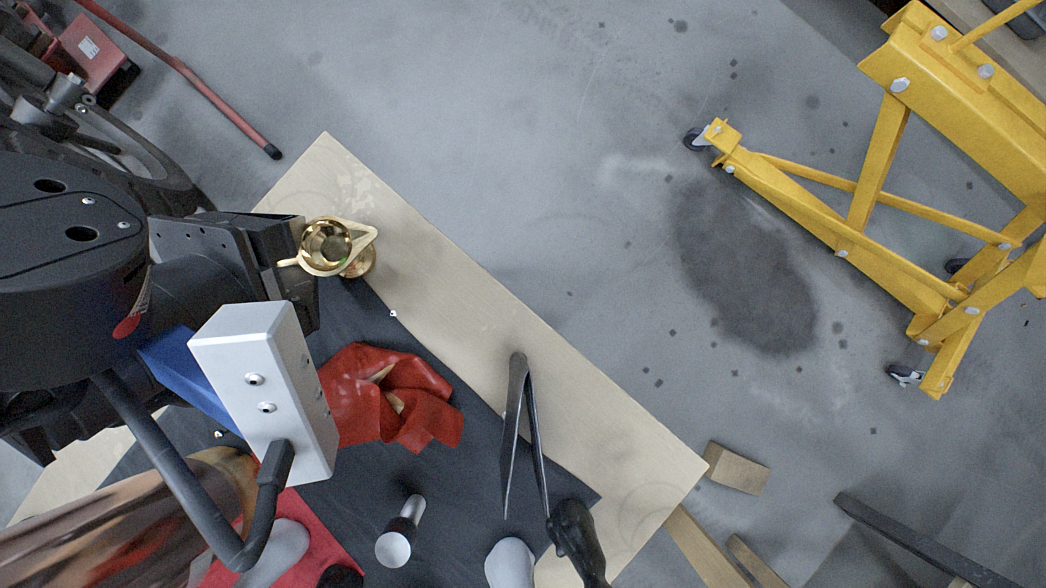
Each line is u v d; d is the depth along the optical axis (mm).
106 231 90
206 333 93
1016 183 449
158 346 130
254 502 278
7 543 142
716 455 801
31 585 134
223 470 268
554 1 929
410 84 911
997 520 835
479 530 296
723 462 787
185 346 131
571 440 303
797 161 900
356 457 300
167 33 923
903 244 885
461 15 925
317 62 916
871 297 876
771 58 919
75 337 88
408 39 920
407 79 912
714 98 911
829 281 878
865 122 908
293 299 229
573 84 912
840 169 899
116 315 96
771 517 838
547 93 910
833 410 856
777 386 860
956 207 893
